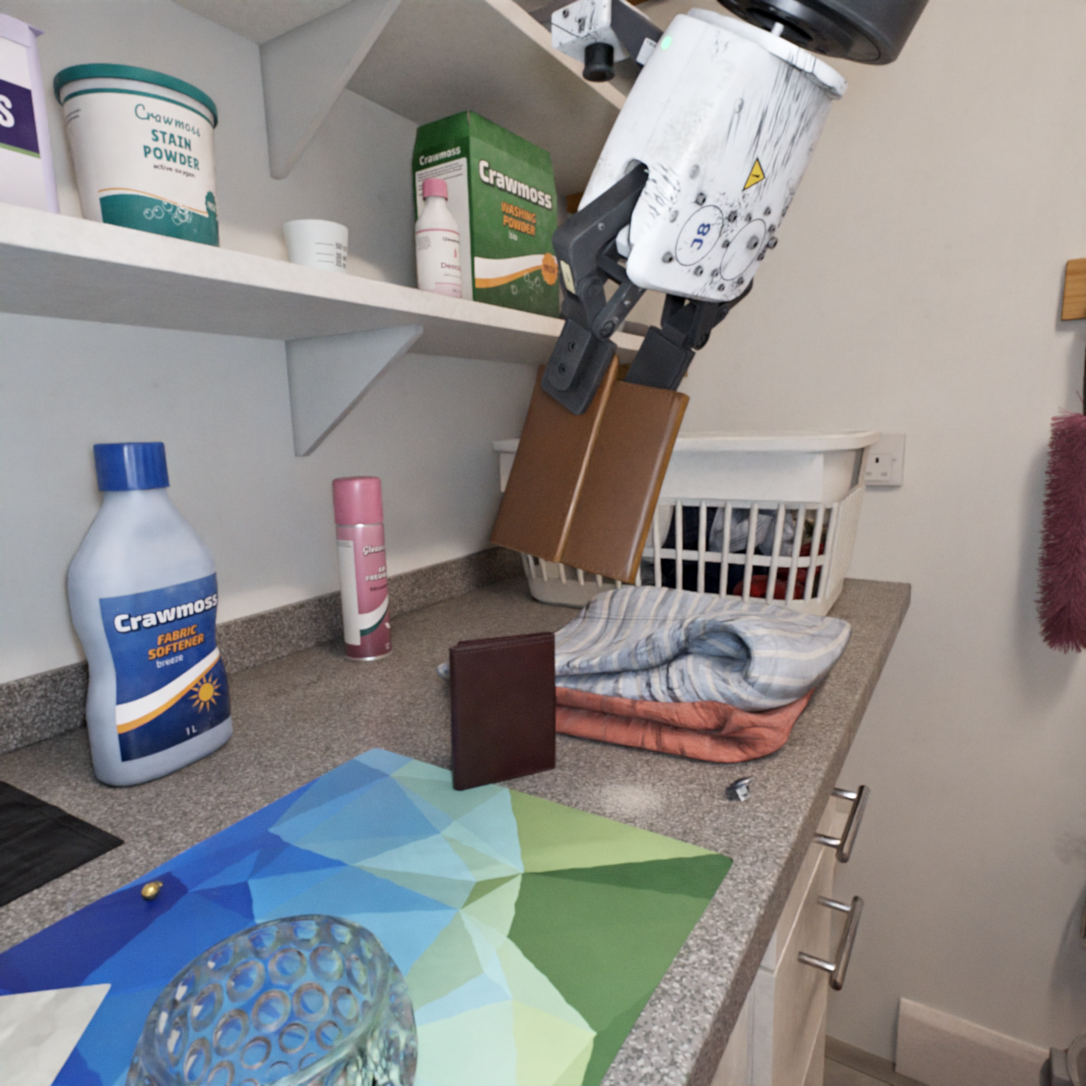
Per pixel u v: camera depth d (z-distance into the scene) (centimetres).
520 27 76.8
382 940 37.8
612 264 32.6
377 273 96.1
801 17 26.9
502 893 41.3
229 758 59.6
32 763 59.6
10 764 59.5
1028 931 113.7
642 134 29.1
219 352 77.3
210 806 52.0
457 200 84.7
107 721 53.6
